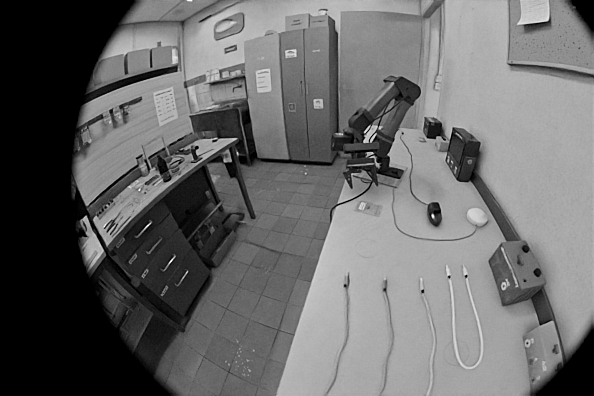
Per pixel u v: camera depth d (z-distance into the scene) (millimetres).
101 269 240
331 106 2260
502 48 479
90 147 352
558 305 198
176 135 1151
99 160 441
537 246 344
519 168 473
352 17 1828
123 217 461
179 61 972
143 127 798
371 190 738
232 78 2503
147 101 779
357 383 210
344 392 193
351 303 362
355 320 327
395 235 540
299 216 1759
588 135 187
